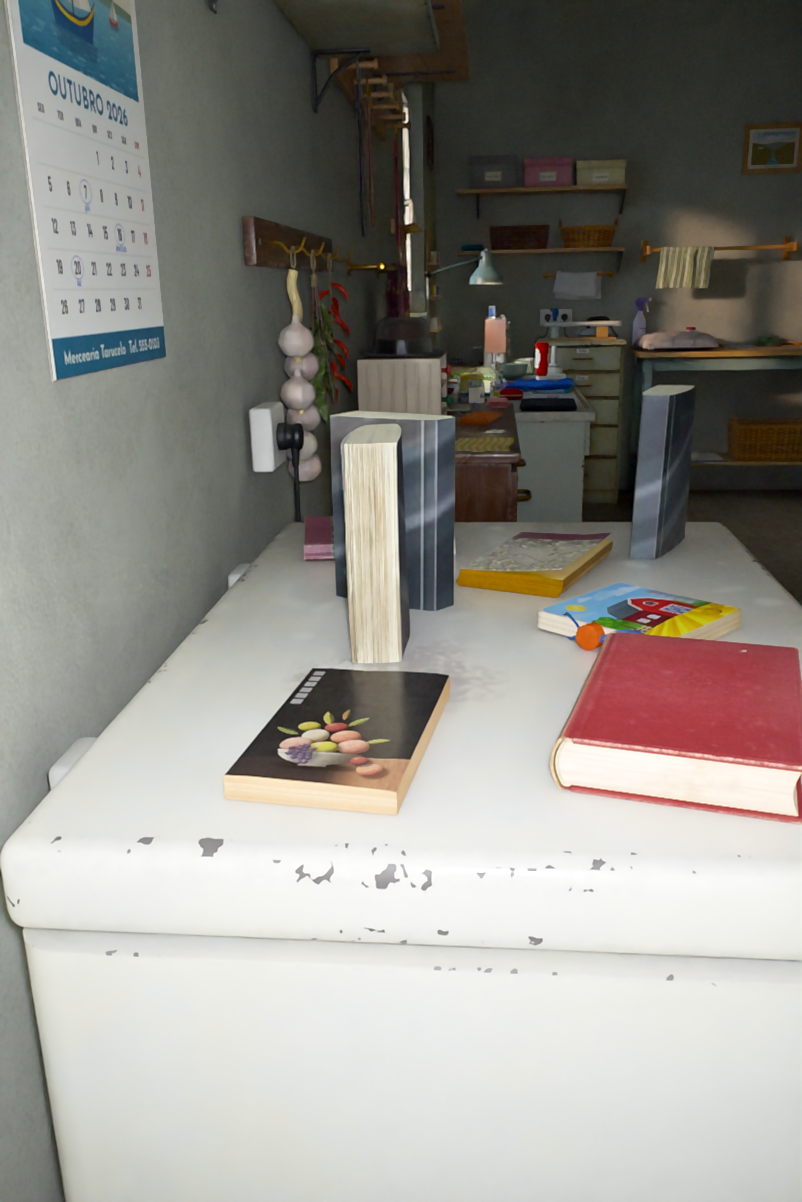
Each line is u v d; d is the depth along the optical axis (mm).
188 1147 591
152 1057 573
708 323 5405
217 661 805
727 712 603
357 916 531
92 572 814
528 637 843
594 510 5223
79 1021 570
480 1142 569
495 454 2103
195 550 1095
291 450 1340
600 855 520
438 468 882
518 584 962
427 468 883
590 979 529
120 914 545
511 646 823
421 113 4364
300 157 1663
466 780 601
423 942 534
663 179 5212
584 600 883
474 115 5206
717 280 5335
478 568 981
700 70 5043
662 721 593
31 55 690
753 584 976
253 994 553
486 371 4582
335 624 888
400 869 522
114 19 840
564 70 5103
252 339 1344
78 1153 602
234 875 531
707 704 615
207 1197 602
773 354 4969
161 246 976
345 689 700
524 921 522
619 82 5095
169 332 1002
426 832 545
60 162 738
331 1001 549
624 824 548
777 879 504
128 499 893
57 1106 598
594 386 5177
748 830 539
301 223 1676
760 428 5450
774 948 512
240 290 1279
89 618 809
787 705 611
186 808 576
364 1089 565
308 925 536
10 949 680
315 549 1095
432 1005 543
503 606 927
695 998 526
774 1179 557
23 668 696
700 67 5039
